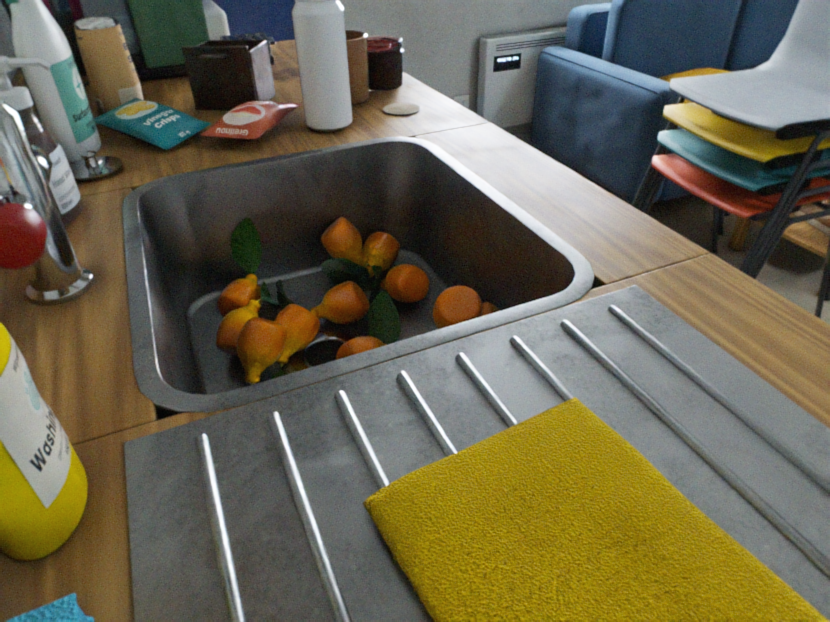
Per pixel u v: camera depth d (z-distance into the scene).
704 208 2.559
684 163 1.818
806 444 0.342
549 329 0.436
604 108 2.323
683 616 0.253
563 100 2.555
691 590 0.262
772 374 0.393
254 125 0.754
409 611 0.269
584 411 0.352
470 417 0.366
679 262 0.513
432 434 0.356
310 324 0.652
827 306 1.958
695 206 2.576
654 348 0.416
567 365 0.403
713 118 1.690
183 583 0.282
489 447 0.331
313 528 0.302
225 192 0.711
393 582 0.280
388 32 2.500
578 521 0.293
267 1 1.560
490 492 0.307
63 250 0.471
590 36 2.555
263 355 0.598
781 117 1.432
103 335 0.444
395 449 0.347
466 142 0.757
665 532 0.285
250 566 0.288
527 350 0.412
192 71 0.858
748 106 1.527
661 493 0.302
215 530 0.302
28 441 0.272
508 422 0.359
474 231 0.668
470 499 0.304
